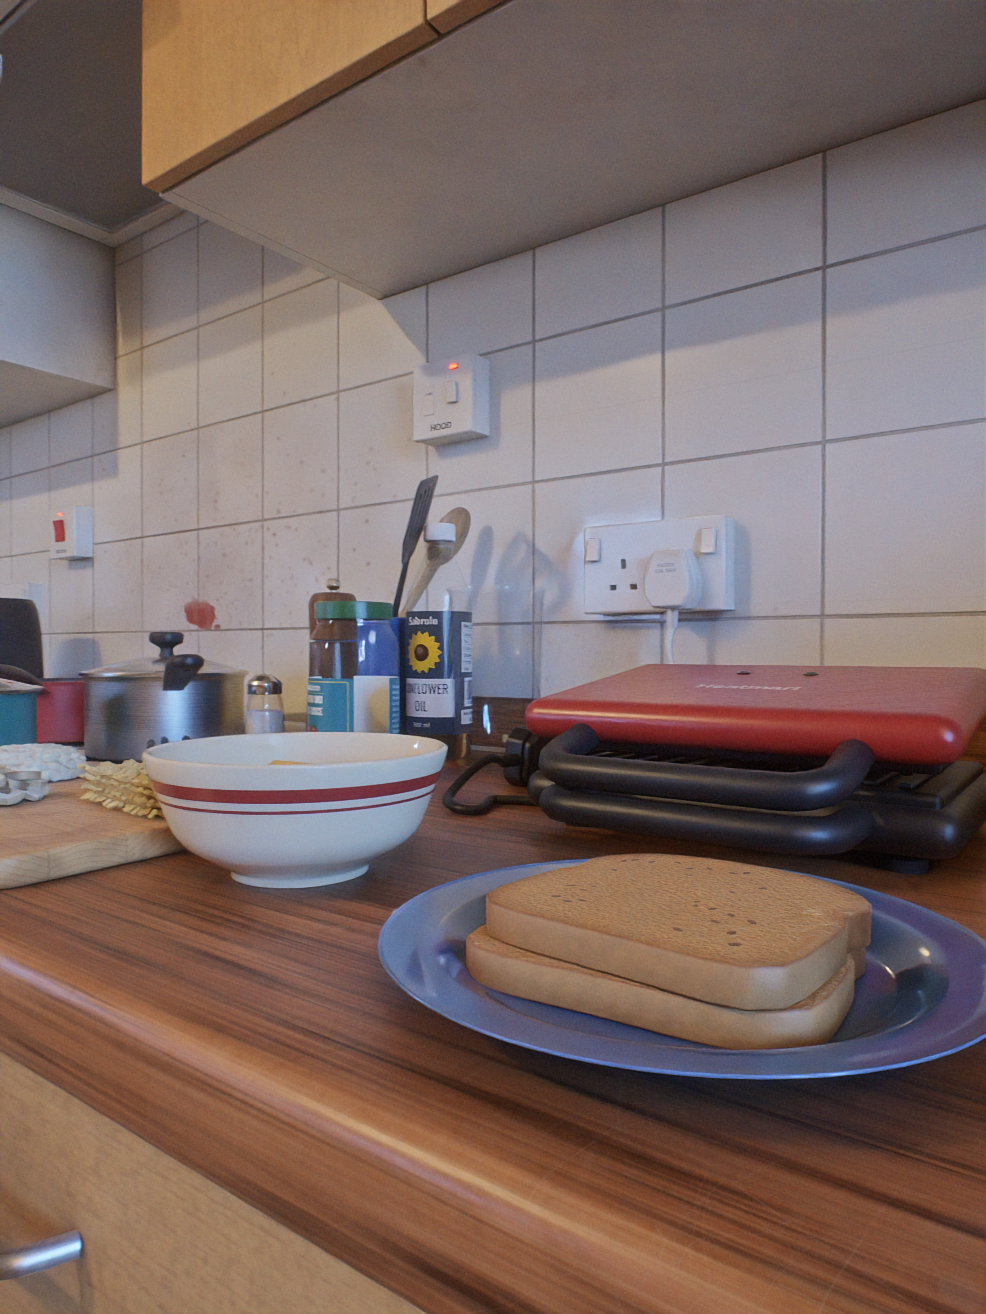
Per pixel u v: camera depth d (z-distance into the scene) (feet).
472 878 1.137
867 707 1.409
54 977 0.960
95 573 4.706
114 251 4.561
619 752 1.822
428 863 1.451
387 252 3.000
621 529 2.670
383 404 3.395
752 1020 0.710
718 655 2.578
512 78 2.082
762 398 2.491
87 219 4.254
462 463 3.159
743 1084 0.711
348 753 1.619
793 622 2.444
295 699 3.725
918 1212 0.547
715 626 2.583
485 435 3.074
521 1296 0.565
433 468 3.243
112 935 1.080
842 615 2.364
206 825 1.211
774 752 1.464
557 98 2.158
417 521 2.782
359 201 2.658
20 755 1.969
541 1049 0.644
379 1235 0.643
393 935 0.913
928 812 1.329
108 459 4.616
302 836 1.203
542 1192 0.575
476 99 2.163
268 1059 0.756
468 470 3.142
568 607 2.892
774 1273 0.494
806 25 1.900
